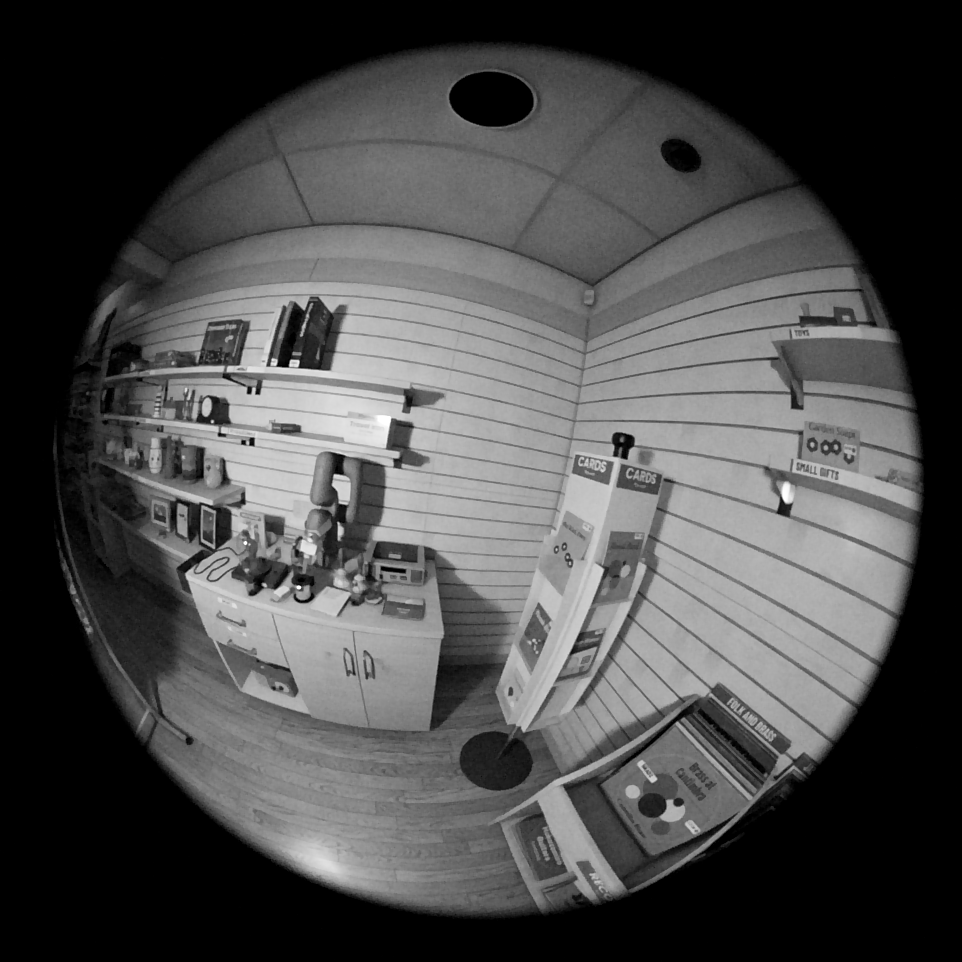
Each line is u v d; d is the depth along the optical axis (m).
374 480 1.148
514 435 1.276
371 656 0.718
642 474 0.501
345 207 0.682
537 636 0.625
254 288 0.750
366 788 0.485
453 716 1.061
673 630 0.575
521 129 0.292
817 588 0.196
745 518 0.441
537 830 0.310
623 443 0.548
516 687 0.667
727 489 0.508
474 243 1.029
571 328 1.226
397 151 0.390
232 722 0.430
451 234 0.975
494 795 0.584
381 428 0.950
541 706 0.603
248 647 0.585
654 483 0.517
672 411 0.723
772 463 0.277
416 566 0.999
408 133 0.300
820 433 0.201
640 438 0.869
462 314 1.094
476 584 1.387
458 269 1.049
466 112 0.208
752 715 0.199
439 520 1.264
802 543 0.267
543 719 0.630
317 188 0.487
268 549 0.889
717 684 0.345
